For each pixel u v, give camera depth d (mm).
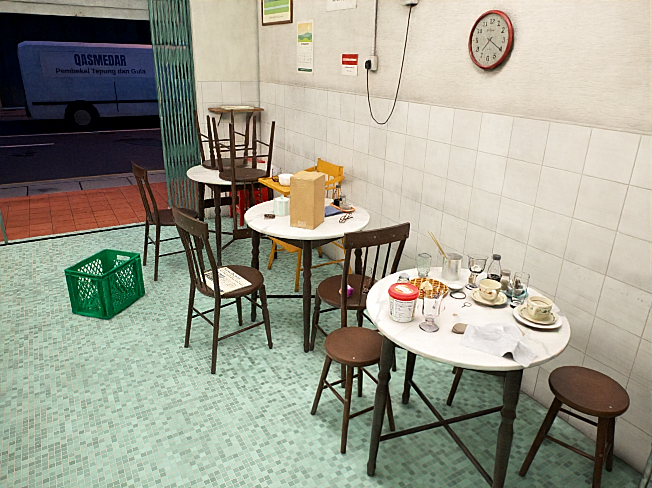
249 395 2464
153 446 2131
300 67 4082
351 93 3483
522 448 2168
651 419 1971
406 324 1724
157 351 2808
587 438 2235
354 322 3165
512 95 2303
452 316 1785
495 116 2402
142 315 3188
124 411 2334
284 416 2326
